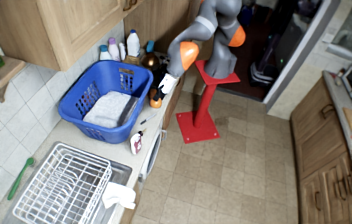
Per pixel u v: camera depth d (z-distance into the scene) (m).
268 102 2.695
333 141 1.551
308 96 2.162
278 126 2.523
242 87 2.956
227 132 2.373
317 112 1.910
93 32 0.754
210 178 1.973
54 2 0.512
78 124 0.908
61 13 0.555
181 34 1.029
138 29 1.635
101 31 0.808
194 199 1.821
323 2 1.617
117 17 0.901
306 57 1.902
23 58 0.668
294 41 2.862
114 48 1.425
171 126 2.344
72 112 1.046
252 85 2.955
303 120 2.144
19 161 0.917
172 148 2.151
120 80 1.298
